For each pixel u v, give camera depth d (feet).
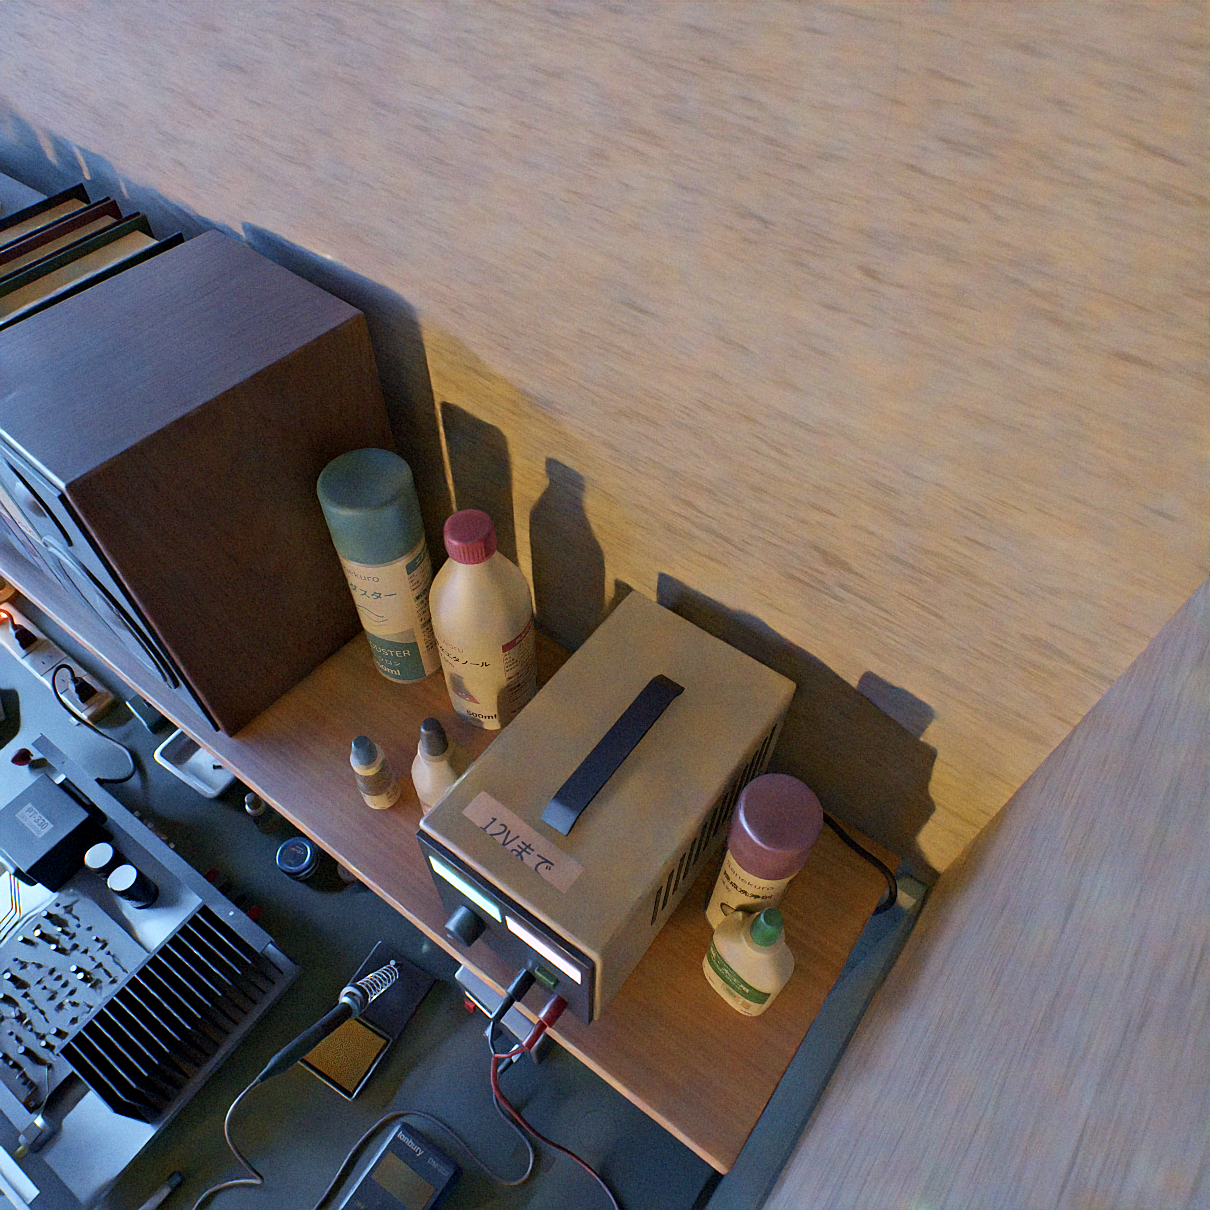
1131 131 0.912
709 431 1.602
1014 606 1.435
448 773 1.918
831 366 1.347
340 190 1.789
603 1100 3.014
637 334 1.552
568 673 1.803
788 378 1.413
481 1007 3.012
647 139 1.279
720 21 1.100
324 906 3.409
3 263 2.041
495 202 1.549
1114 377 1.094
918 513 1.431
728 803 1.802
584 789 1.608
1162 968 0.639
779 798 1.574
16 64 2.259
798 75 1.087
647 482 1.809
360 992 2.918
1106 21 0.862
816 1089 2.011
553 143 1.387
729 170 1.232
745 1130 1.724
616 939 1.482
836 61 1.048
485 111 1.426
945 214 1.090
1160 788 0.882
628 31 1.184
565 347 1.690
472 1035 3.135
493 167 1.497
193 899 3.352
